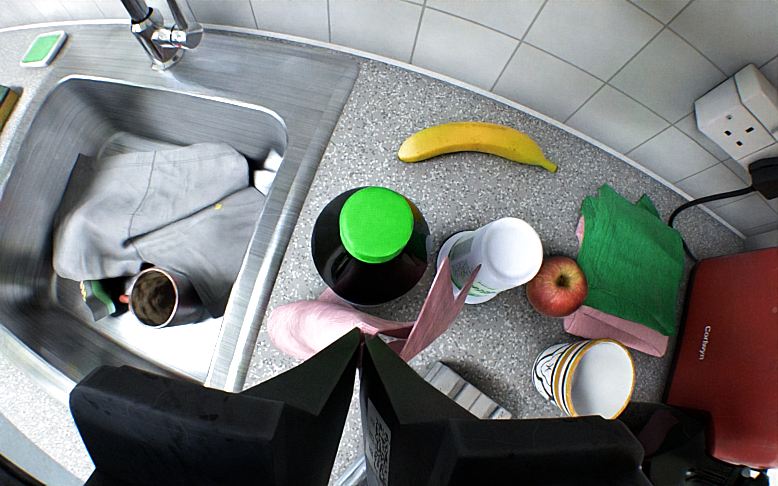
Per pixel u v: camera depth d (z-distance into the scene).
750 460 0.188
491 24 0.280
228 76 0.354
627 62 0.254
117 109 0.419
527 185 0.371
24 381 0.267
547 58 0.296
